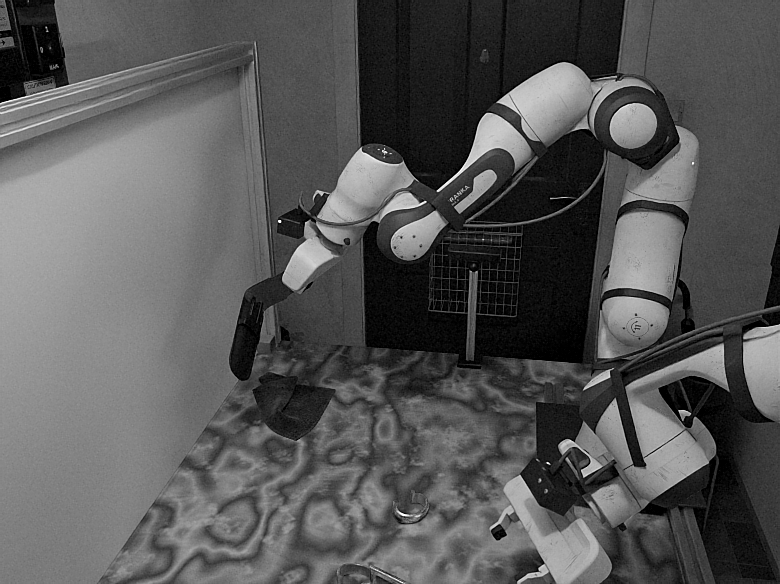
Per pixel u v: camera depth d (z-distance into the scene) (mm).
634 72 2340
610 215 2543
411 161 2628
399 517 1292
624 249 1208
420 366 1810
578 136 2484
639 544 1249
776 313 2209
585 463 977
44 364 1005
